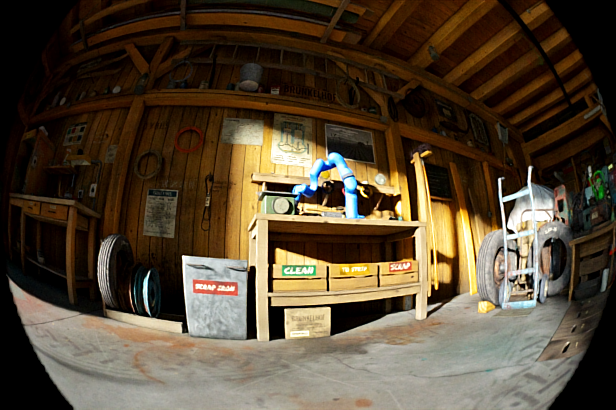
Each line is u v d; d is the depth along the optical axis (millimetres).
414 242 2842
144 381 592
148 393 513
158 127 2222
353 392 761
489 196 3548
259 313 1564
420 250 2065
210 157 2342
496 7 1682
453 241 3066
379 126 2940
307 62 2974
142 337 1114
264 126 2586
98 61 2014
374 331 1740
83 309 1143
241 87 2400
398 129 2972
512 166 4004
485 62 2866
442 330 1453
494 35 2331
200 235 2163
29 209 980
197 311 1455
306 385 851
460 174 3406
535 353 521
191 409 516
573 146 3300
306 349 1376
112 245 1348
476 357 815
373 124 2903
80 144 1837
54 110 1545
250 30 2610
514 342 777
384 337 1539
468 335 1185
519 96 3441
